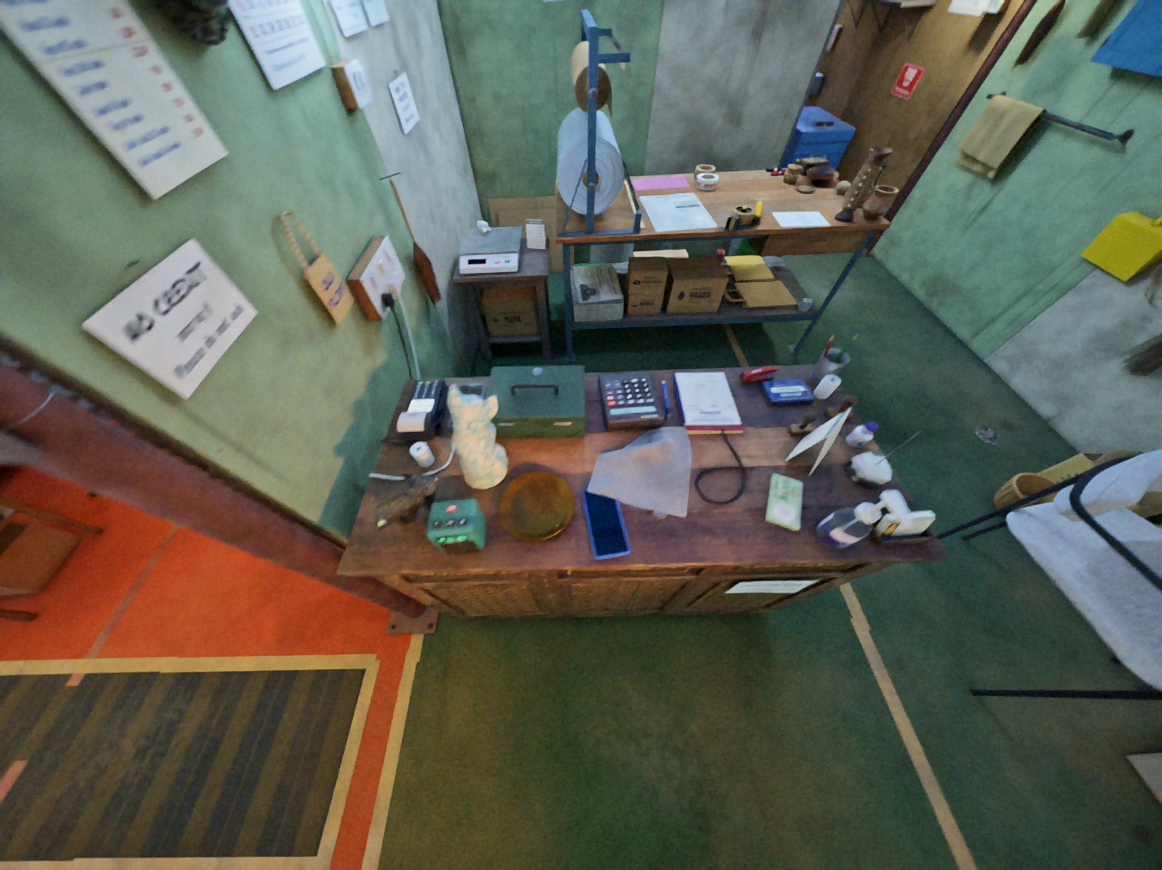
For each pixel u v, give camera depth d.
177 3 0.577
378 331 1.206
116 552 1.678
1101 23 1.664
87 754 1.242
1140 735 1.171
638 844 1.069
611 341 2.449
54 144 0.454
